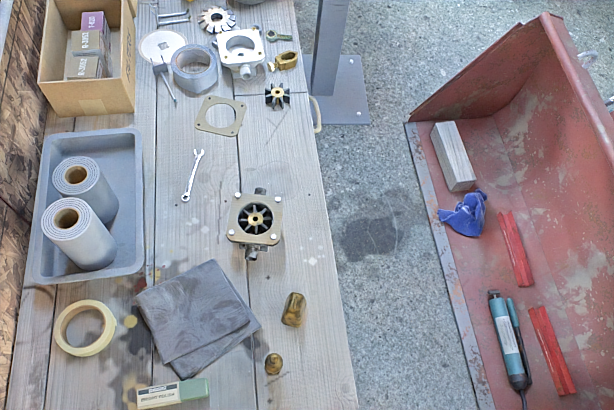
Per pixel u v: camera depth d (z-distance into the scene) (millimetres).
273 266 966
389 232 1896
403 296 1780
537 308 1781
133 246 955
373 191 1975
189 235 981
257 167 1068
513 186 2005
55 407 817
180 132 1093
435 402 1619
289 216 1020
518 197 1981
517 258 1868
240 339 890
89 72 1024
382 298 1769
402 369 1659
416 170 2024
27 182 969
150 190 1019
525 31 1725
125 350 868
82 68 1027
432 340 1714
